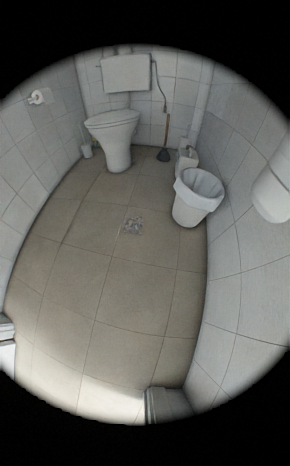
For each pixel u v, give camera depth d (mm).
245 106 203
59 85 391
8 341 301
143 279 548
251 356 122
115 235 654
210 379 187
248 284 252
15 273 547
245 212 324
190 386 239
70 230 677
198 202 445
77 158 1035
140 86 522
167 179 853
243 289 267
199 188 581
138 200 760
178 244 621
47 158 685
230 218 420
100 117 531
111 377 322
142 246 622
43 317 447
